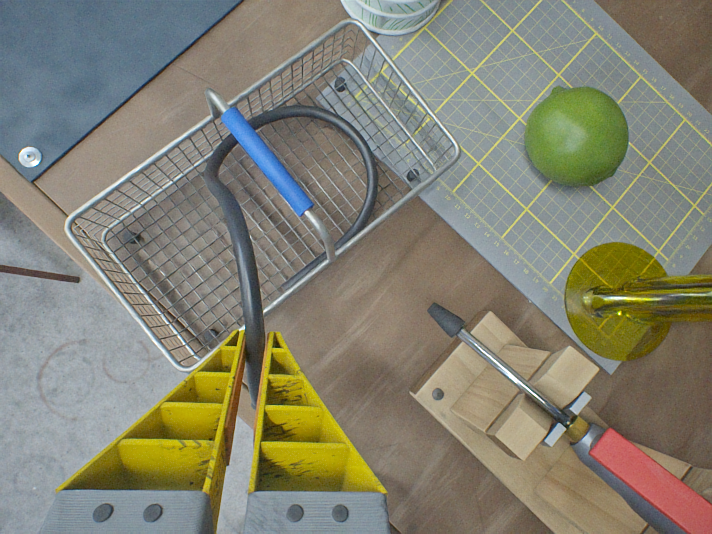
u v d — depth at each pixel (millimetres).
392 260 335
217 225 321
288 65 276
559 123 302
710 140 374
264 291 321
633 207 360
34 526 1090
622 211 358
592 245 353
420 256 338
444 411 311
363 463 139
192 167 311
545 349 344
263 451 141
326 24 345
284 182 219
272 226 326
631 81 370
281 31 340
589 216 354
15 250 1138
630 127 366
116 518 116
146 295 301
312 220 222
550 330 345
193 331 304
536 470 315
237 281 309
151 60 323
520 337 342
